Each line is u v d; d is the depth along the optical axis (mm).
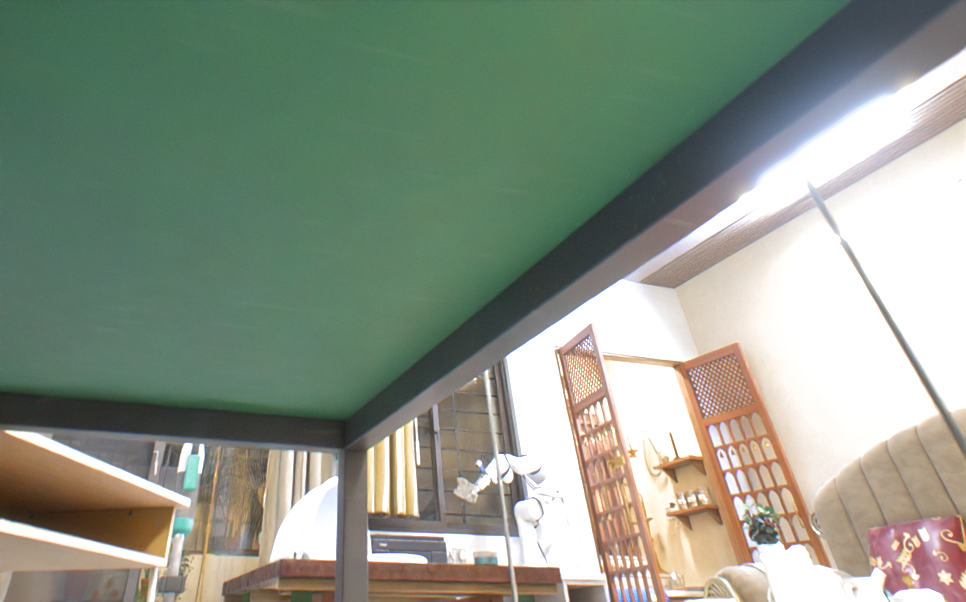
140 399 1053
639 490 5367
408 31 430
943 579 2125
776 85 450
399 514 3578
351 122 504
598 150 534
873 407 3863
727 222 4682
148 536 1591
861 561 2479
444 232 637
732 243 4917
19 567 1540
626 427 5670
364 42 438
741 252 4992
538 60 452
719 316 5040
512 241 652
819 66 421
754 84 468
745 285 4888
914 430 2482
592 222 610
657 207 532
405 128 510
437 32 431
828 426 4079
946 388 3545
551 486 3753
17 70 457
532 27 428
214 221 619
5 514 1665
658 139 522
